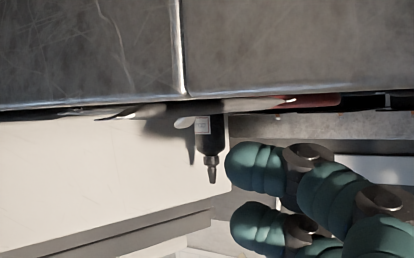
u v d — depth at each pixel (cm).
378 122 72.8
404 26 9.2
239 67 11.7
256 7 11.3
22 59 17.5
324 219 13.4
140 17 13.6
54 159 60.5
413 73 9.2
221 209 97.4
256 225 15.3
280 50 11.0
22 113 28.4
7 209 56.0
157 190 72.9
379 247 10.8
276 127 84.0
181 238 83.1
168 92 13.3
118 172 67.7
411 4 9.1
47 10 16.3
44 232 59.5
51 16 16.2
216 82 12.2
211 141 67.0
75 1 15.3
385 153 75.9
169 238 77.6
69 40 15.7
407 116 70.1
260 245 15.2
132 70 14.0
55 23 16.1
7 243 56.0
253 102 23.5
